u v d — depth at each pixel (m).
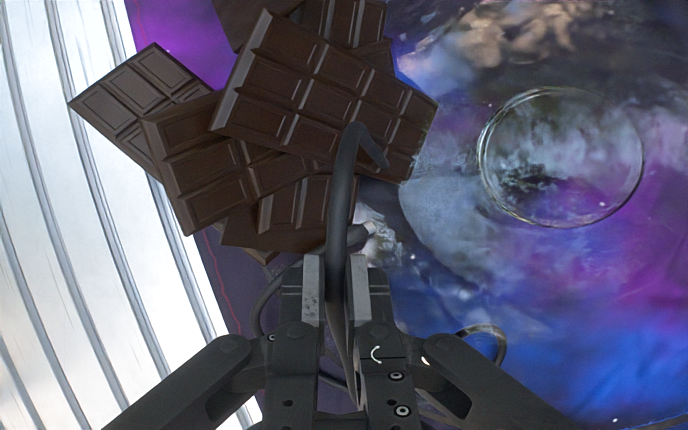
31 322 0.422
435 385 0.163
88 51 0.383
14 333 0.424
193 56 0.380
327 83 0.288
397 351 0.156
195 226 0.269
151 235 0.404
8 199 0.405
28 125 0.407
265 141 0.274
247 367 0.156
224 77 0.382
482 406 0.145
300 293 0.183
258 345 0.163
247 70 0.245
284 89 0.266
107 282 0.412
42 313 0.420
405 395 0.138
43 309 0.419
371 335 0.161
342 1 0.297
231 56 0.379
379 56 0.323
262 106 0.260
